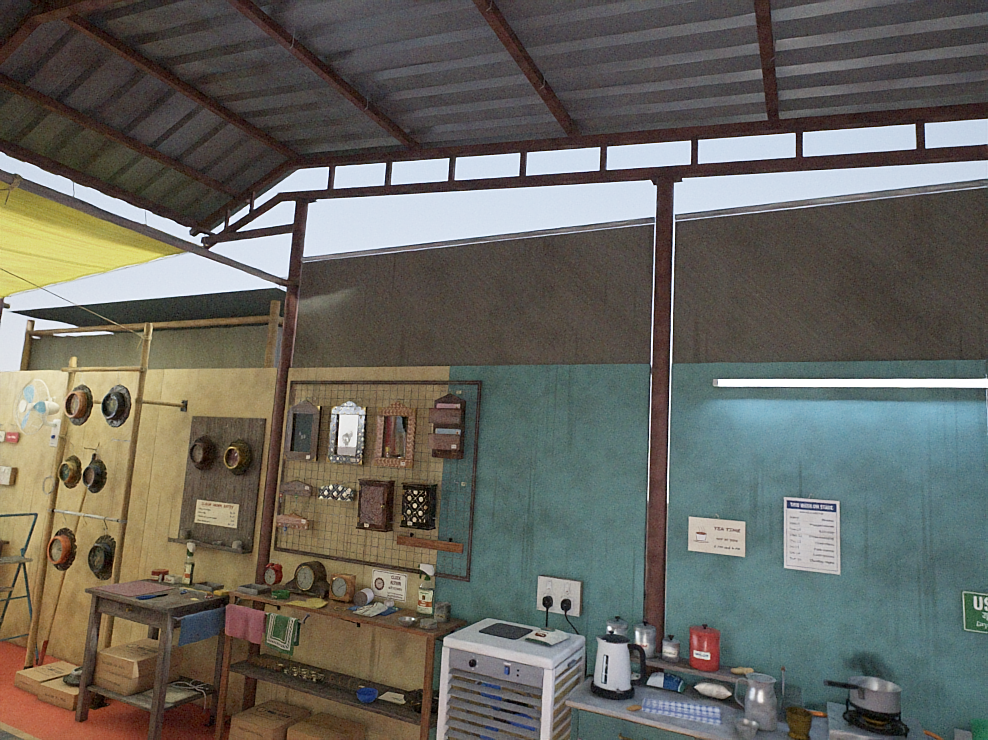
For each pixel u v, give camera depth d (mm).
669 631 2888
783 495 2760
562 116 3271
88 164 4023
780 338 2878
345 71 3251
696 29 2547
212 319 4979
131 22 3095
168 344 5255
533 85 3015
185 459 4470
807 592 2668
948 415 2538
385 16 2788
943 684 2425
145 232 3383
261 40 3133
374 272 3984
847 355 2749
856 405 2686
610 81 2986
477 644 2734
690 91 2964
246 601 4033
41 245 4373
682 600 2882
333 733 3362
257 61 3283
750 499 2816
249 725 3481
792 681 2646
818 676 2608
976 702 2374
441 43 2888
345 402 3832
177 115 3916
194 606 3673
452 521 3461
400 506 3623
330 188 4226
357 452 3743
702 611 2838
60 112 3551
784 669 2517
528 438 3331
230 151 4297
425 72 3151
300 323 4206
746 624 2753
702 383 2979
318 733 3351
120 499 4720
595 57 2817
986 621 2381
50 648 4836
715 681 2664
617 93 3085
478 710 2693
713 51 2690
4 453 5490
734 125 3079
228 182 4556
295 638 3373
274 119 3943
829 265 2833
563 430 3251
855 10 2300
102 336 5667
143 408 4751
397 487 3650
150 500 4571
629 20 2536
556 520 3200
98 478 4305
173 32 3160
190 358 5104
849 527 2634
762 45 2486
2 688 4175
